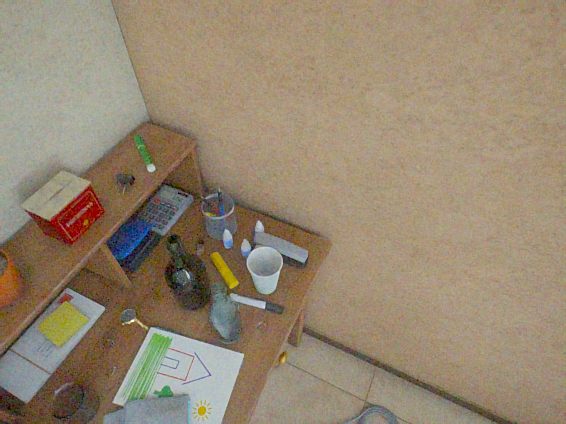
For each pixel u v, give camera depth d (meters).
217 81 0.795
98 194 0.809
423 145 0.686
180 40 0.759
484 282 0.882
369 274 1.072
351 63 0.633
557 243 0.712
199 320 0.858
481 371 1.189
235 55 0.726
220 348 0.806
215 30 0.705
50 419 0.730
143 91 0.928
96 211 0.753
